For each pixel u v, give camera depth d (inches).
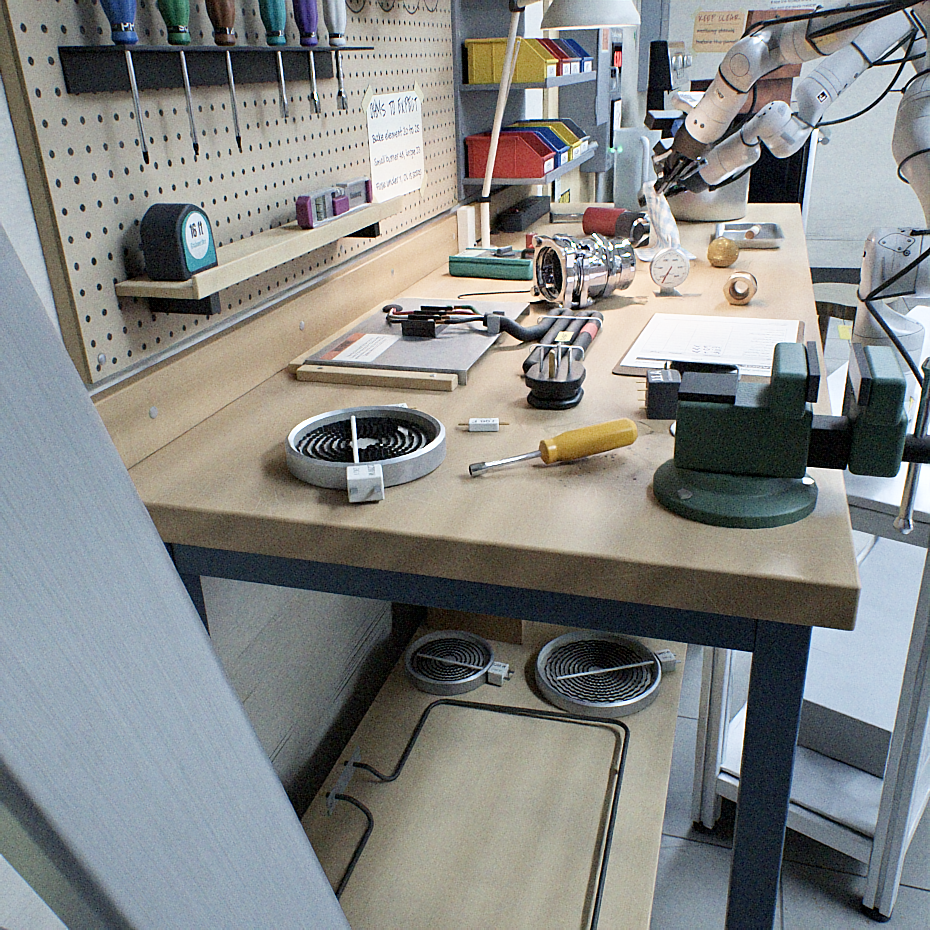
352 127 56.72
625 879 50.43
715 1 196.25
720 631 31.70
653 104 143.08
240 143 42.09
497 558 31.58
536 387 42.65
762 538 31.05
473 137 78.39
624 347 51.82
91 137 34.97
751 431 31.78
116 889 6.67
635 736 60.79
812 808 59.18
